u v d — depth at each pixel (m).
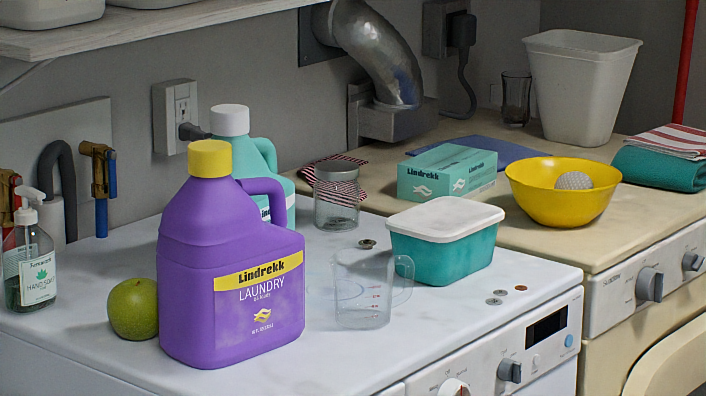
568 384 2.217
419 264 2.097
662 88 3.134
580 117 2.778
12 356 1.977
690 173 2.517
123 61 2.328
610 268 2.251
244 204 1.801
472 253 2.126
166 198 2.467
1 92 2.054
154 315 1.883
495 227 2.157
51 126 2.213
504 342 2.028
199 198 1.777
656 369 2.365
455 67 3.065
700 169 2.542
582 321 2.240
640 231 2.339
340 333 1.934
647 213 2.427
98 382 1.868
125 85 2.342
